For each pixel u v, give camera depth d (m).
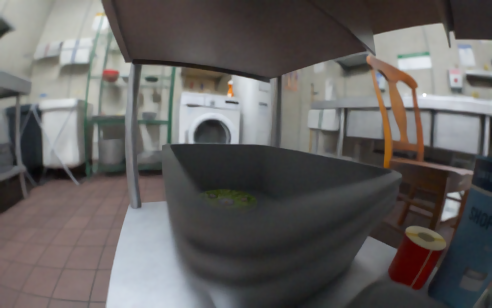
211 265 0.089
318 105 1.751
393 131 1.084
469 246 0.093
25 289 0.155
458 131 0.585
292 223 0.088
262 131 1.919
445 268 0.130
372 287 0.136
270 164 0.605
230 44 0.359
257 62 0.466
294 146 2.952
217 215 0.088
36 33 0.708
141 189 1.292
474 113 0.444
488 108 0.316
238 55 0.423
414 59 1.106
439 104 0.675
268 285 0.093
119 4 0.162
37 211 0.577
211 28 0.285
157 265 0.282
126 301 0.179
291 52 0.376
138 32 0.264
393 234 0.720
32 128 0.844
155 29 0.266
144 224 0.423
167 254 0.321
